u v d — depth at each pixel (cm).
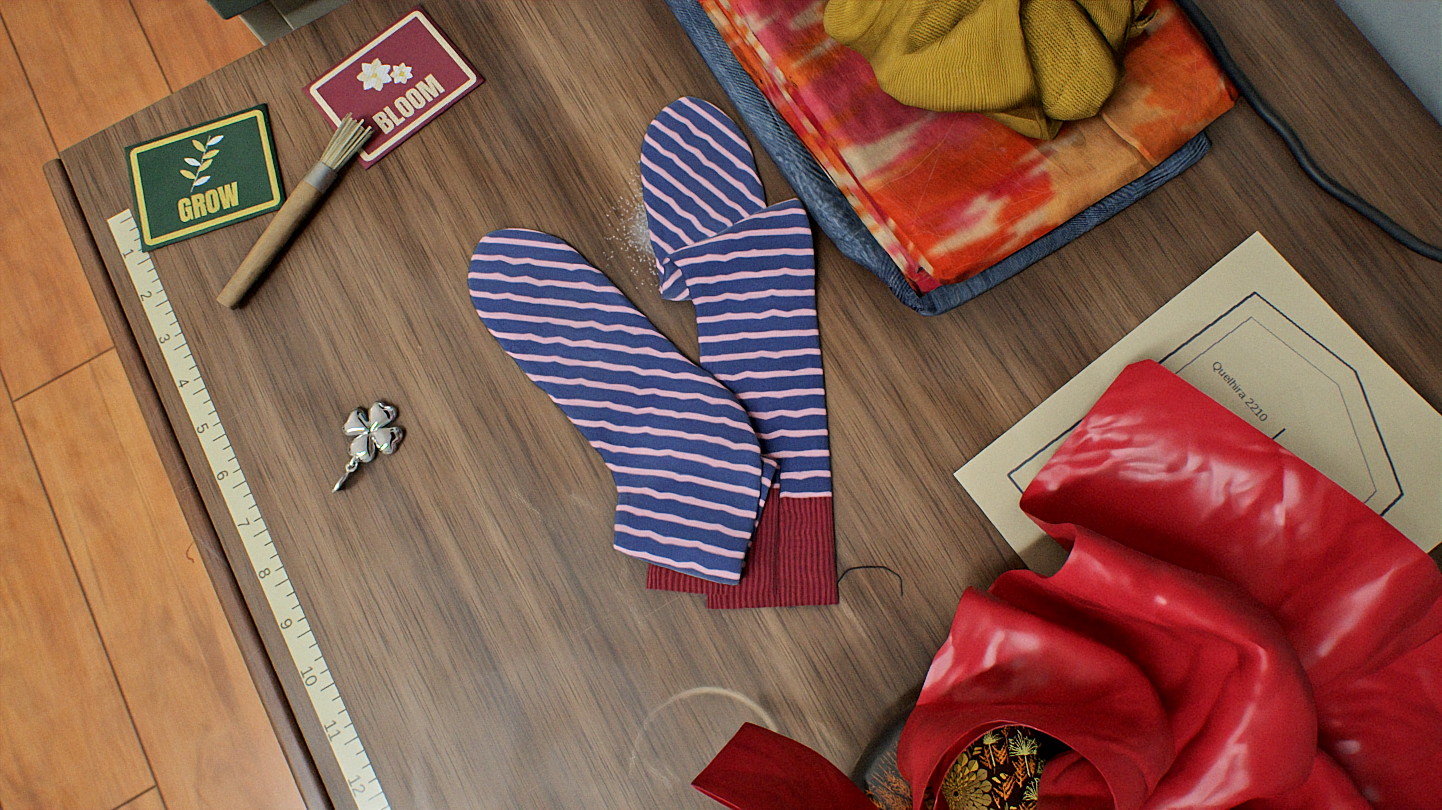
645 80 43.1
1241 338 38.9
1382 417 37.7
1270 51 42.2
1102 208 37.0
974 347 39.5
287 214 40.8
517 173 42.2
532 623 37.5
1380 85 41.6
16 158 129.5
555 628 37.4
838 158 36.7
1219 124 41.5
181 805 108.3
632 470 38.4
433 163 42.5
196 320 41.2
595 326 40.1
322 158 41.5
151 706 111.1
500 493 38.8
